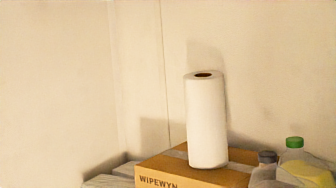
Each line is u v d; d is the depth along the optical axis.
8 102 1.865
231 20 1.898
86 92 2.086
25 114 1.912
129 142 2.219
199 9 1.959
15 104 1.884
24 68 1.902
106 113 2.156
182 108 2.059
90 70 2.095
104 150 2.158
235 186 1.671
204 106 1.747
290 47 1.799
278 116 1.857
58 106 2.003
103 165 2.157
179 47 2.027
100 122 2.138
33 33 1.920
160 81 2.092
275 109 1.859
